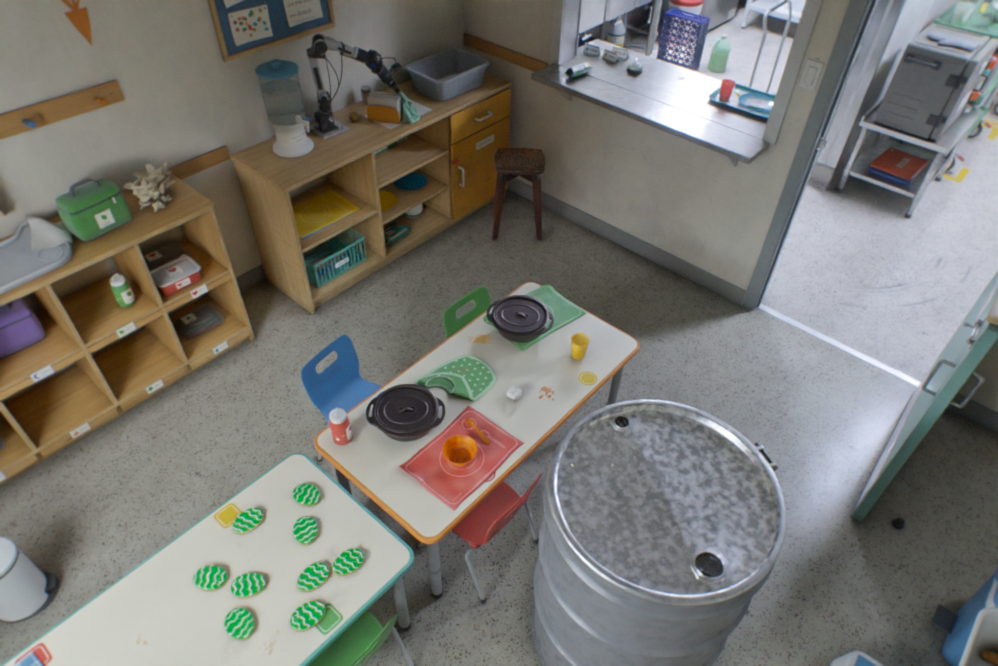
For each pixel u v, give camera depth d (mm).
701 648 1826
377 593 1970
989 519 2782
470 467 2288
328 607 1935
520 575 2551
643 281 3810
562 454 1900
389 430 2290
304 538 2072
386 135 3366
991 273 3954
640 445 1952
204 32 2845
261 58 3096
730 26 6674
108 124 2731
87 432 2950
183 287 2962
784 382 3292
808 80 2846
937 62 3801
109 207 2618
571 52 3682
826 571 2596
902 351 3469
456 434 2386
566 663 2127
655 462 1911
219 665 1815
